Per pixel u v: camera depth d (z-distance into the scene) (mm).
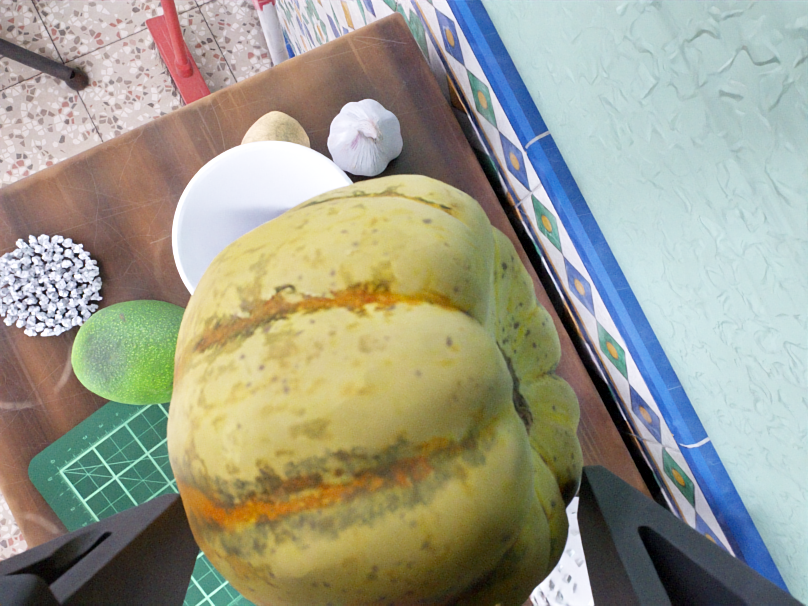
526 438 91
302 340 85
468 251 96
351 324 85
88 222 391
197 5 1319
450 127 418
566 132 312
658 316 313
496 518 82
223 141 403
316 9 793
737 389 276
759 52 178
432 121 417
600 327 396
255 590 89
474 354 85
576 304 417
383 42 418
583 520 122
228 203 304
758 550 323
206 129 402
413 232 93
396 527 78
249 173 291
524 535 94
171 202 397
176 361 111
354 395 79
